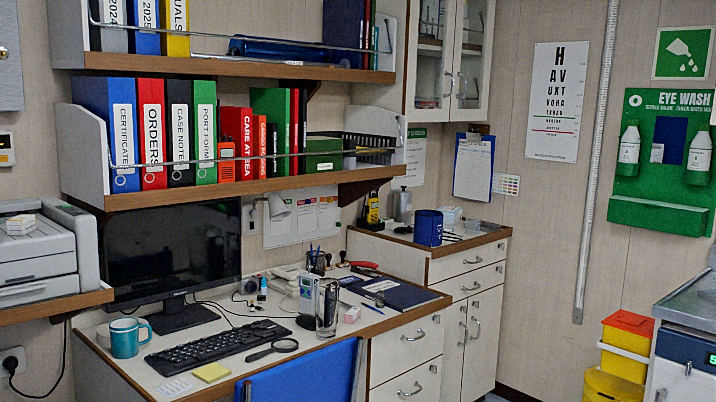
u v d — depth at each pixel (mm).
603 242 2429
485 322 2648
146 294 1778
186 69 1621
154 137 1533
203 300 2066
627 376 1876
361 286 2221
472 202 2889
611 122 2347
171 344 1709
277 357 1649
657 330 1765
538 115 2570
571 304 2567
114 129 1455
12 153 1568
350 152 2042
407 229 2503
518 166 2678
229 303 2046
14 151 1571
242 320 1901
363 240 2510
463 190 2872
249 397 1353
